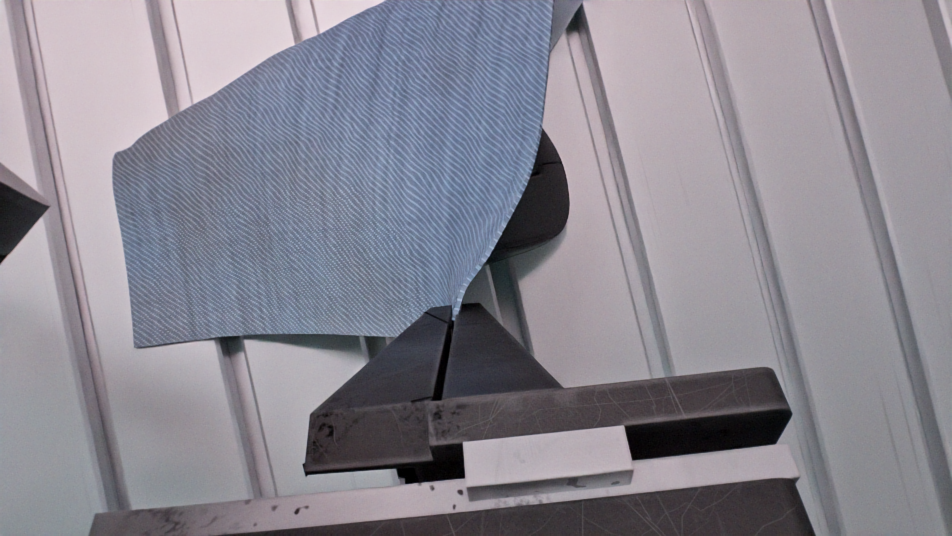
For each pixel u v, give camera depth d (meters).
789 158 0.278
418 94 0.229
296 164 0.234
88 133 0.256
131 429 0.249
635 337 0.267
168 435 0.250
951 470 0.274
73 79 0.257
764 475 0.091
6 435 0.245
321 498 0.093
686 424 0.094
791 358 0.278
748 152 0.277
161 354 0.252
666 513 0.088
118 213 0.248
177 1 0.262
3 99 0.254
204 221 0.245
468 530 0.088
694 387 0.095
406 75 0.232
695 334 0.269
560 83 0.272
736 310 0.271
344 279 0.230
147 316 0.251
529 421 0.094
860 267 0.277
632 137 0.273
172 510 0.093
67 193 0.253
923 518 0.271
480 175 0.210
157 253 0.250
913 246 0.279
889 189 0.280
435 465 0.097
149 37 0.260
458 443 0.092
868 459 0.271
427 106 0.226
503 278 0.276
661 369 0.279
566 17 0.273
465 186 0.213
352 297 0.231
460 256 0.204
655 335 0.278
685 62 0.277
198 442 0.250
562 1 0.273
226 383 0.254
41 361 0.248
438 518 0.090
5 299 0.249
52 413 0.247
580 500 0.090
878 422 0.272
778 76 0.280
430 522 0.089
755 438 0.099
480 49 0.225
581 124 0.272
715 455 0.094
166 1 0.274
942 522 0.272
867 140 0.282
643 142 0.273
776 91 0.279
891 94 0.284
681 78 0.276
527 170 0.196
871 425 0.272
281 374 0.255
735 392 0.094
